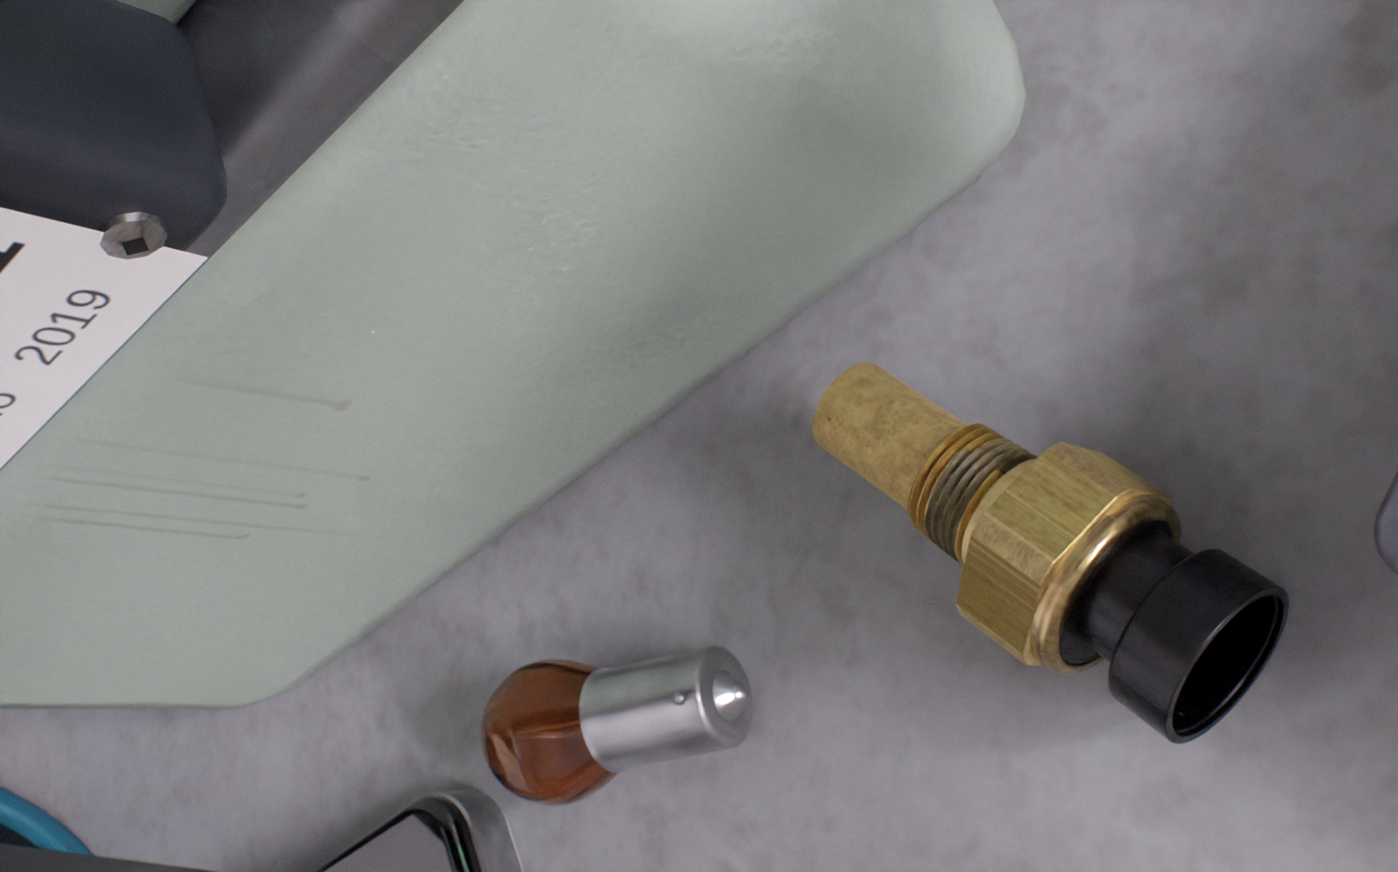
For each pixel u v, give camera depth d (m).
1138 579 0.194
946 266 0.242
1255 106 0.215
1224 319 0.214
